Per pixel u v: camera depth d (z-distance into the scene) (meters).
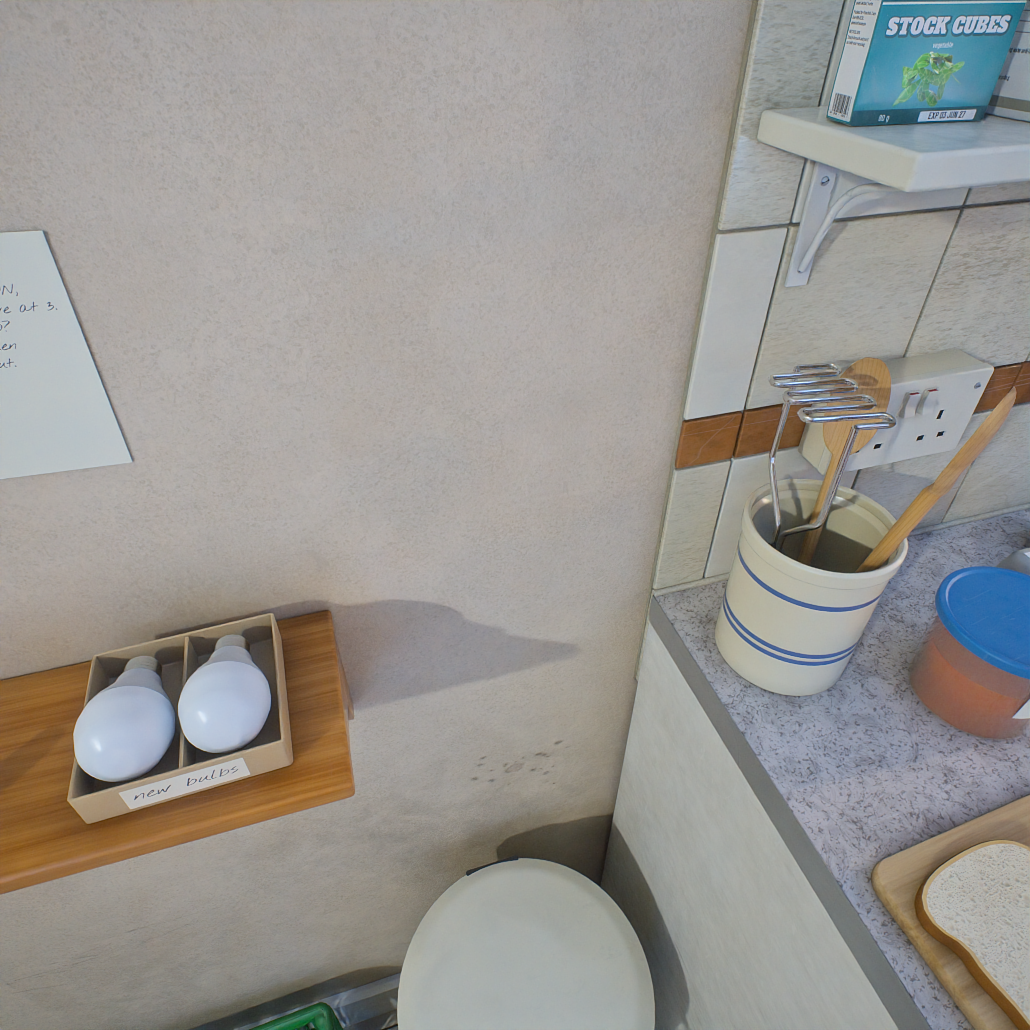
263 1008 1.056
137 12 0.317
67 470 0.438
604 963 0.763
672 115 0.416
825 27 0.403
